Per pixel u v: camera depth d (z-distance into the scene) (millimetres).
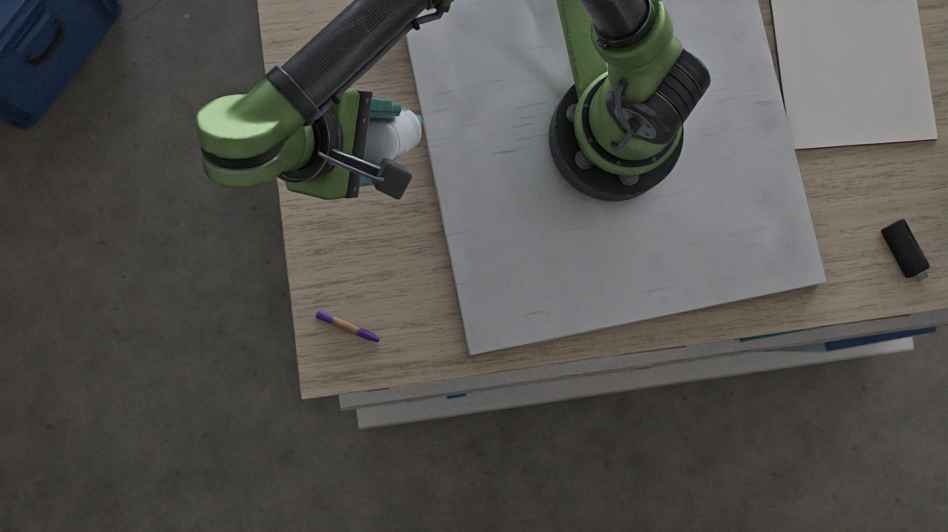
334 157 697
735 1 1189
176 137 2096
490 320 1116
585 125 1051
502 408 1939
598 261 1133
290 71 632
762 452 2078
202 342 2039
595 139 1051
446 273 1137
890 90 1197
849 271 1167
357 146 755
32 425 1995
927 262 1164
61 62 2042
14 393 2002
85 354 2021
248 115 625
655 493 2052
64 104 2092
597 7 781
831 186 1181
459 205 1133
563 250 1133
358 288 1129
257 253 2072
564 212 1139
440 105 1148
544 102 1156
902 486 2085
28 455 1987
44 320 2026
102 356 2023
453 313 1131
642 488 2052
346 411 2037
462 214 1131
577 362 1347
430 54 1156
